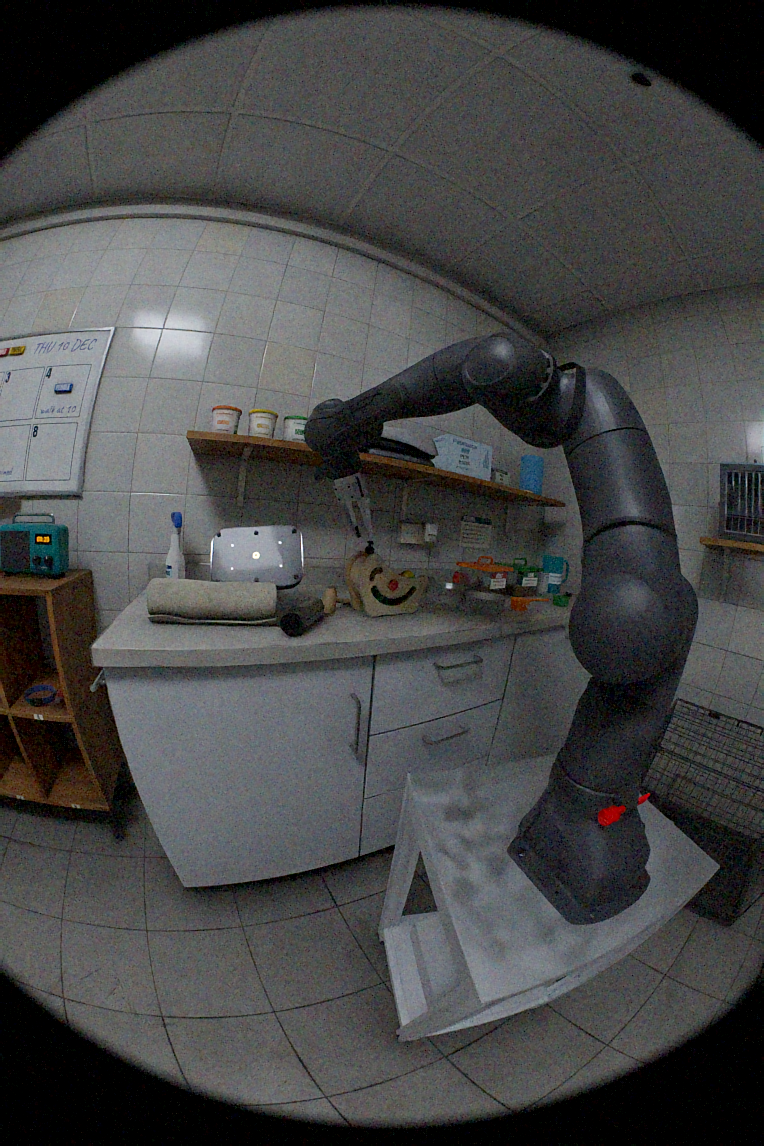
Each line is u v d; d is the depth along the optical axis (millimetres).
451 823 372
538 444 451
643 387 1206
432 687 812
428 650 786
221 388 946
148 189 485
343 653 653
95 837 592
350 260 1053
